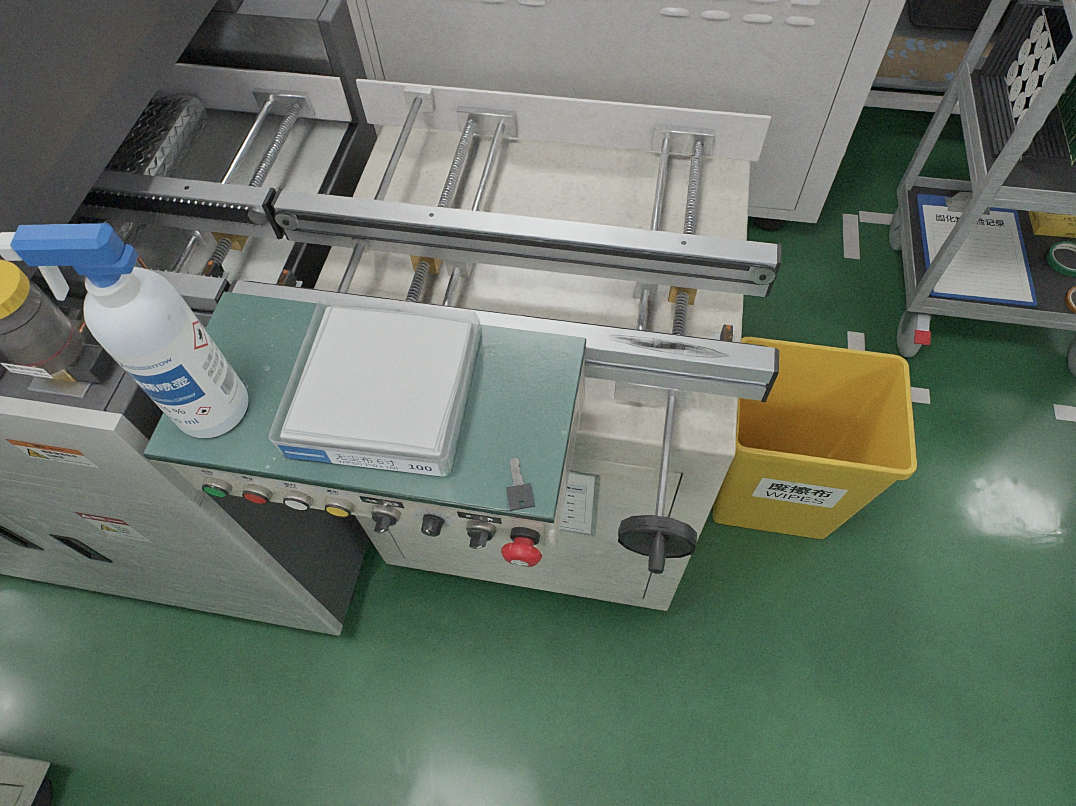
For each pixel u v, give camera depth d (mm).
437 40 1661
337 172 1130
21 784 1259
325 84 1097
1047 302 1664
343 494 747
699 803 1340
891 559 1556
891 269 1947
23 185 740
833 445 1593
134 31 861
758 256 845
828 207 2065
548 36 1605
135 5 857
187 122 1114
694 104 1683
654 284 907
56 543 1173
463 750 1397
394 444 678
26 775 1268
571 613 1520
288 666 1485
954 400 1743
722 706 1421
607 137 1088
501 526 746
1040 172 1418
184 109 1116
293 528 1145
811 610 1508
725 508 1516
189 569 1162
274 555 1092
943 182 1838
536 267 919
